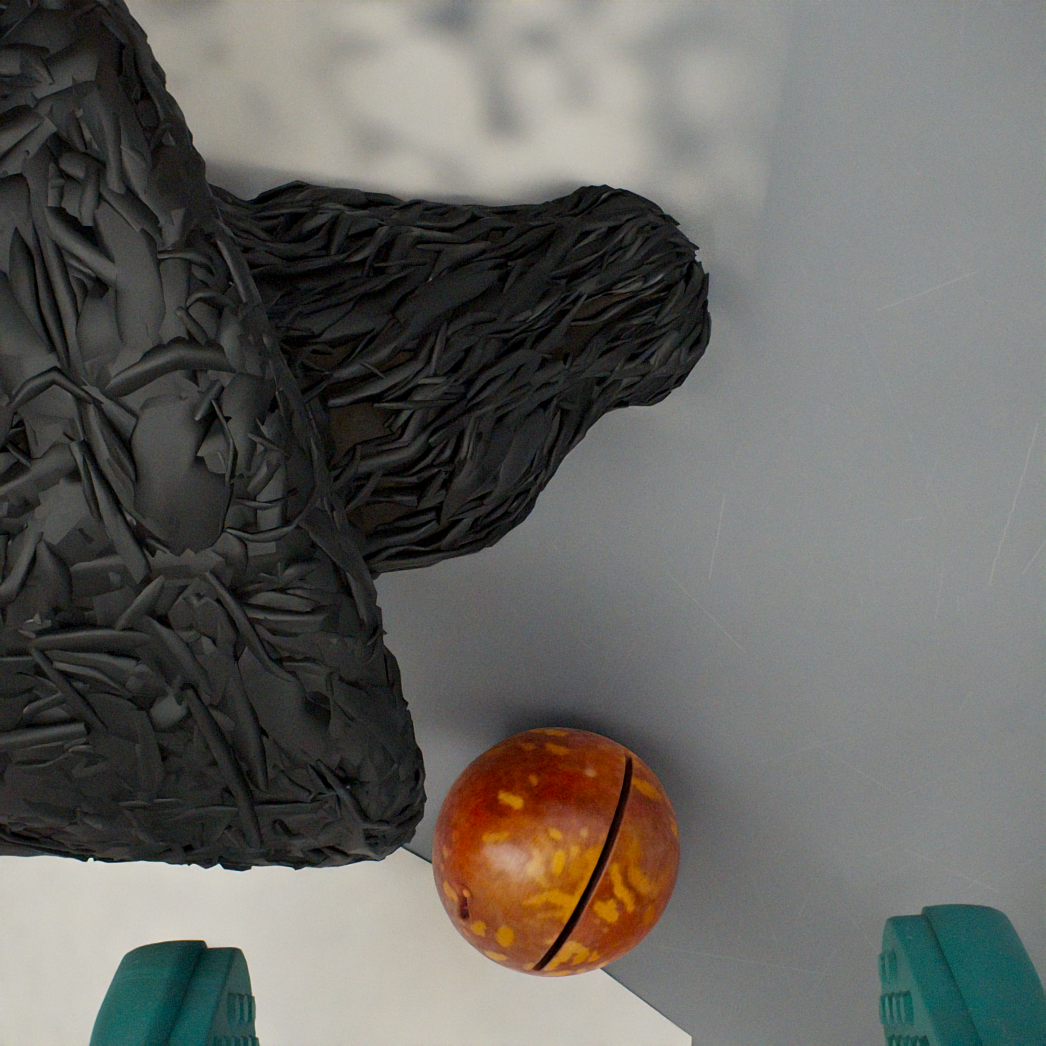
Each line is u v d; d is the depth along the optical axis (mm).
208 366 147
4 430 148
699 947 249
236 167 216
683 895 246
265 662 153
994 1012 170
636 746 239
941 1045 167
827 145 204
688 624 230
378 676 158
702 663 232
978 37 196
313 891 251
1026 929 239
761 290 211
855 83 200
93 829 167
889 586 223
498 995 252
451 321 182
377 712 159
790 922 245
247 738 157
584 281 192
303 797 163
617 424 221
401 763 165
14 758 159
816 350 213
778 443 219
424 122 210
